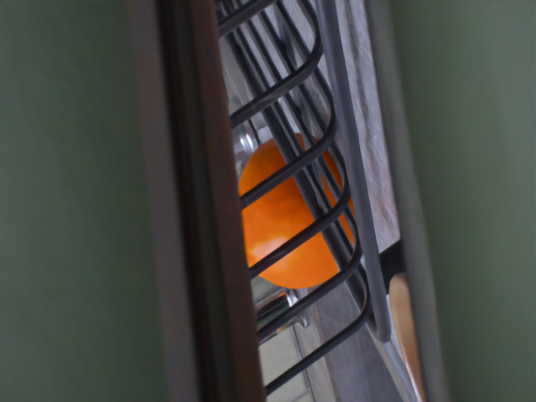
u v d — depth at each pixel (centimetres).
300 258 51.5
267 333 40.6
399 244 44.2
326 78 48.8
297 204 50.9
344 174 39.3
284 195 51.1
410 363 24.3
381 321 43.6
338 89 34.6
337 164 39.6
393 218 46.8
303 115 45.1
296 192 51.0
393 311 23.3
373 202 49.5
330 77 34.3
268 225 51.3
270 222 51.2
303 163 36.2
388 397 99.2
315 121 40.6
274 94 33.7
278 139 51.3
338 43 33.3
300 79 33.8
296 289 90.5
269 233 51.3
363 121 45.1
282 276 52.4
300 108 44.8
